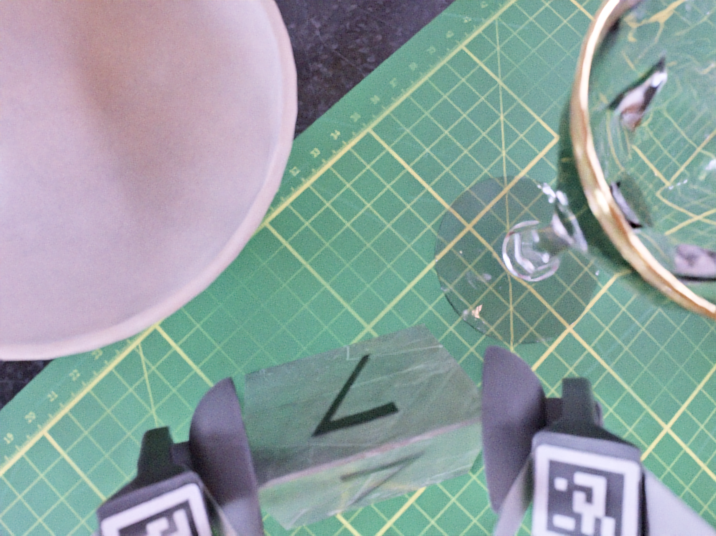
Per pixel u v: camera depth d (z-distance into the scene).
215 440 0.120
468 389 0.144
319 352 0.186
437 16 0.210
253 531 0.121
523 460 0.118
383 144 0.199
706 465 0.190
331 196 0.195
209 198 0.173
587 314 0.196
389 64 0.205
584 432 0.100
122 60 0.182
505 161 0.202
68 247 0.173
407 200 0.197
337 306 0.189
